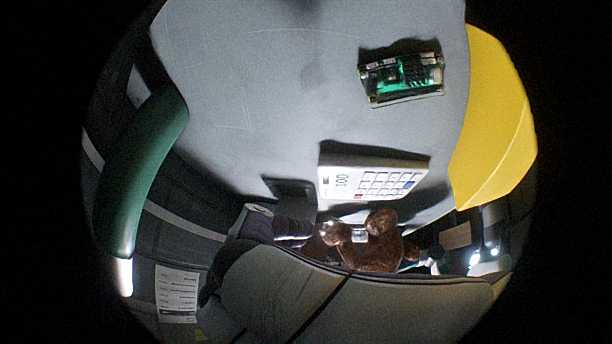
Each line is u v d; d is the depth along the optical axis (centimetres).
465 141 8.3
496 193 5.7
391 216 24.6
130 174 5.7
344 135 13.9
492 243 10.3
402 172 14.8
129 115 10.3
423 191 20.5
